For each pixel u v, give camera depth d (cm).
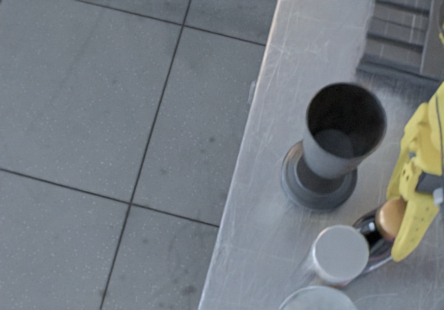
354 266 66.2
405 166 64.4
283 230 81.3
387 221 67.5
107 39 179.2
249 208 81.9
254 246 80.8
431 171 62.2
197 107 175.3
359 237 66.9
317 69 86.3
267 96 85.3
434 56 82.0
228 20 181.4
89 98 175.2
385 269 80.5
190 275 165.1
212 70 177.8
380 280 80.2
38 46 178.3
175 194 169.8
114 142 172.6
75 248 166.0
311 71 86.2
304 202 80.6
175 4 182.1
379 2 85.0
